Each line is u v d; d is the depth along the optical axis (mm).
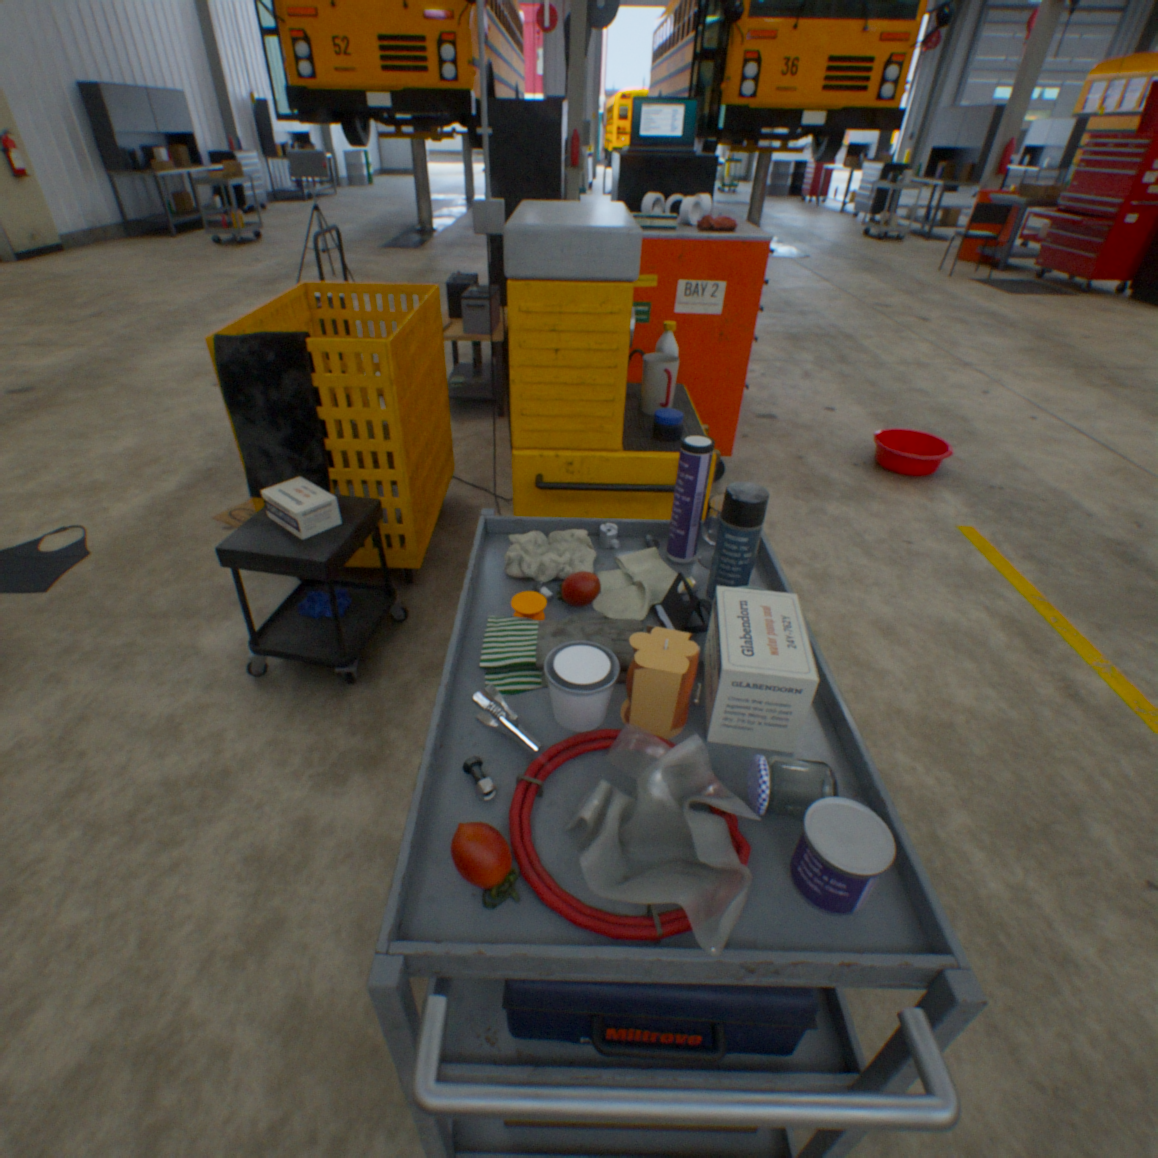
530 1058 793
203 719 1958
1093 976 1398
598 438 1789
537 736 832
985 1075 1248
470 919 639
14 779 1770
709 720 822
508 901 654
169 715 1969
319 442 2098
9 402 4111
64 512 2974
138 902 1497
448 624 2351
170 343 5259
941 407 4315
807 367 5004
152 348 5136
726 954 582
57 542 2762
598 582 1016
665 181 3019
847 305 6839
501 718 812
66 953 1403
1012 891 1553
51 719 1948
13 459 3426
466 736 830
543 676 917
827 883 625
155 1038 1276
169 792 1743
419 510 2373
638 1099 505
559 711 828
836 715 846
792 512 3087
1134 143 6905
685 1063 792
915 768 1850
